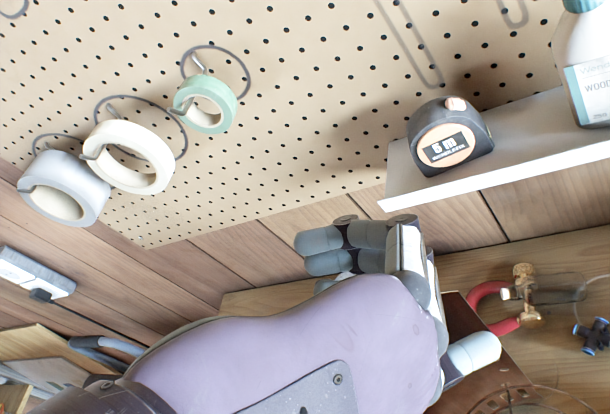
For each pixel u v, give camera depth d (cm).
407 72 46.4
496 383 53.6
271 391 13.0
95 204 64.3
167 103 55.2
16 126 63.3
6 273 106.2
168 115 56.8
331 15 42.6
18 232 96.8
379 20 42.3
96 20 47.0
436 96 48.2
